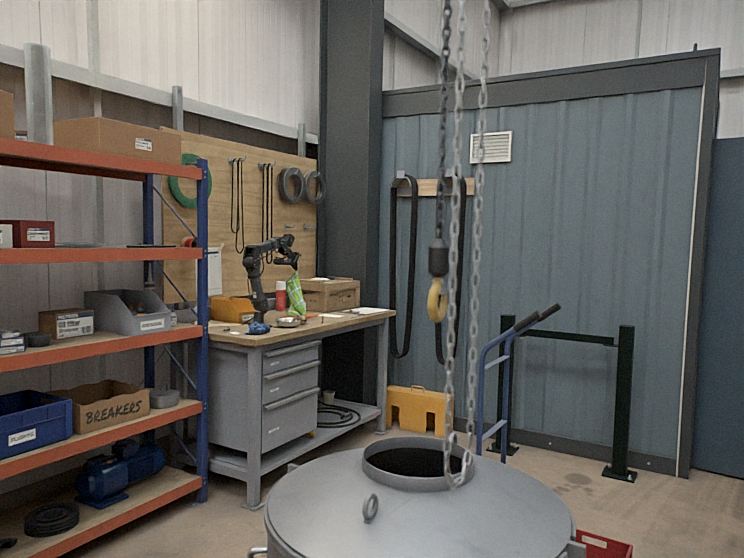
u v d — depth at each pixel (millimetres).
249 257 3279
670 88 3494
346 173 4528
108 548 2651
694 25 7343
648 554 2709
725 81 7213
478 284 1149
